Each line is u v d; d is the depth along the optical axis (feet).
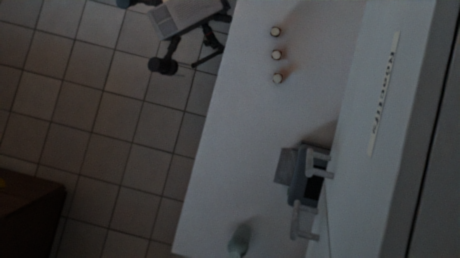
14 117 8.036
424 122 1.165
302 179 4.593
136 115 8.024
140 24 8.163
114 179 7.931
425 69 1.177
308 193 4.579
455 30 1.211
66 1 8.208
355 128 2.147
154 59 6.748
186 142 7.979
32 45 8.144
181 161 7.950
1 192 6.825
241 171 5.051
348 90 2.942
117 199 7.904
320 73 5.138
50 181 7.633
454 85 1.167
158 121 8.012
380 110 1.586
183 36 8.139
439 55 1.179
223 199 5.027
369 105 1.887
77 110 8.038
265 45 5.169
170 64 6.942
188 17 6.882
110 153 7.970
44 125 8.020
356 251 1.414
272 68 5.147
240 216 5.010
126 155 7.965
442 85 1.174
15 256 6.688
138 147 7.976
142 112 8.027
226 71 5.147
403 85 1.328
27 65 8.113
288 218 5.004
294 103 5.111
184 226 5.005
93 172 7.944
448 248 1.132
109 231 7.859
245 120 5.099
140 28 8.157
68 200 7.906
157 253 7.821
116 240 7.845
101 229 7.862
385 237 1.142
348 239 1.605
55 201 7.486
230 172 5.051
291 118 5.097
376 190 1.342
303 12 5.199
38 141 7.997
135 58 8.110
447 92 1.165
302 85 5.128
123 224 7.866
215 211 5.016
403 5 1.663
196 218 5.011
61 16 8.185
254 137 5.082
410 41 1.382
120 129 8.006
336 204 2.154
